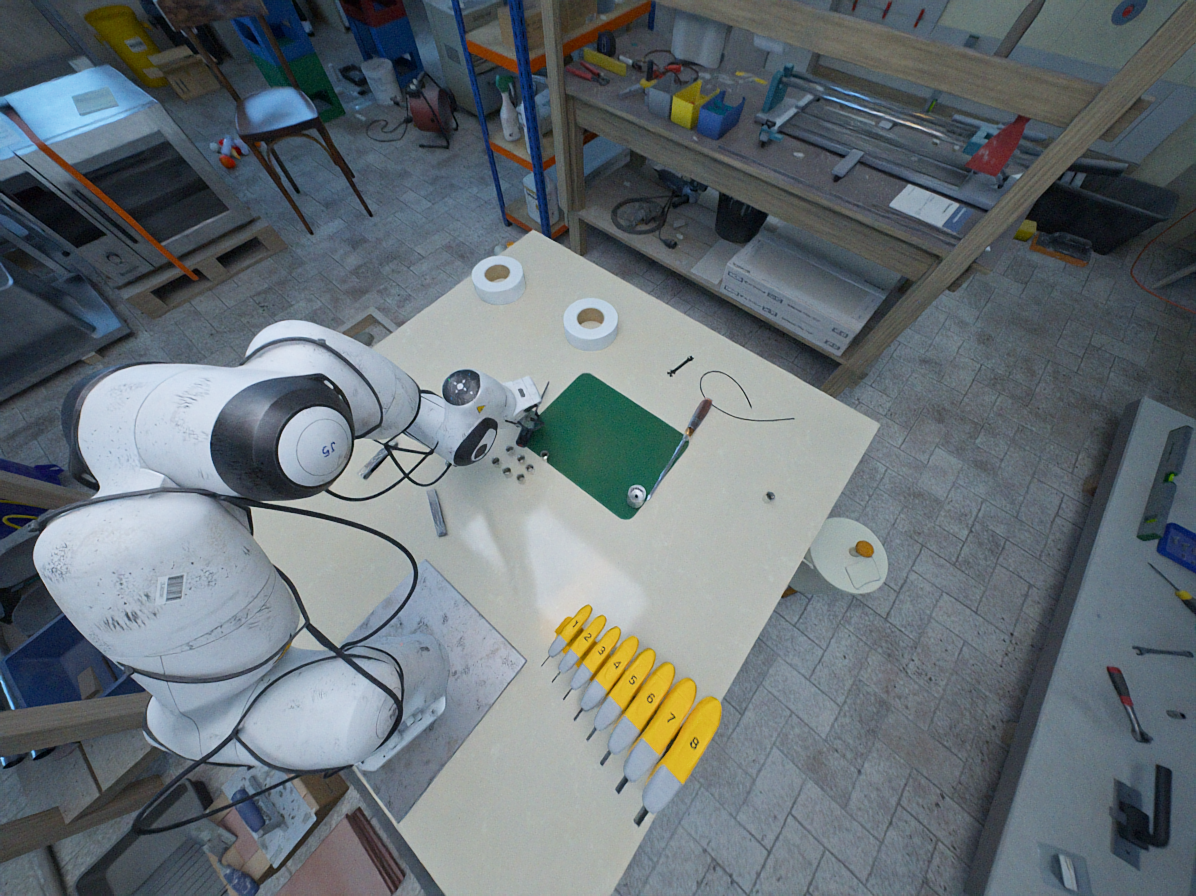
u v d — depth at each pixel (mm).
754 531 871
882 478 1677
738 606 803
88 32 3020
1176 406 1824
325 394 328
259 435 278
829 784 1227
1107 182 2230
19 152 1557
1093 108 795
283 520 890
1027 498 1633
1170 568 1374
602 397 1027
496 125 2952
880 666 1367
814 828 1182
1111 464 1591
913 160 1267
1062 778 1124
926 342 2003
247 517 352
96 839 1186
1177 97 1967
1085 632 1287
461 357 1094
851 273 1637
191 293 2161
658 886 1129
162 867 1136
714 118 1345
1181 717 1164
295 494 311
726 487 918
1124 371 1913
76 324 1954
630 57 1681
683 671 753
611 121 1592
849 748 1267
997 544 1551
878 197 1243
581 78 1603
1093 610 1316
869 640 1403
